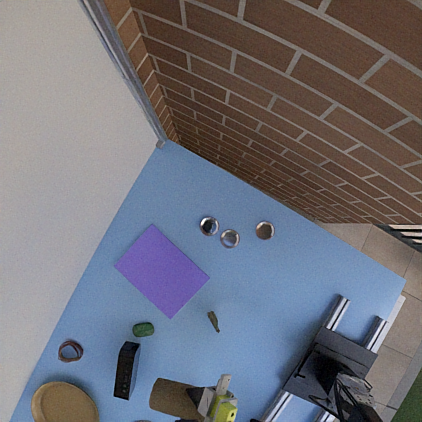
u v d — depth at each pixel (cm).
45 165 34.3
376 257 157.1
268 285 72.6
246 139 94.3
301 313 72.0
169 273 71.8
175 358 71.0
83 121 37.4
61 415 68.7
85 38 28.1
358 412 45.4
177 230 73.7
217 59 55.5
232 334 71.6
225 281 72.7
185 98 85.8
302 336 71.5
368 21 29.0
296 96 54.0
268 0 34.1
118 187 65.2
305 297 72.4
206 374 70.7
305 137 69.5
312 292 72.5
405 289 155.5
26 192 33.2
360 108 46.1
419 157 48.7
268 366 70.9
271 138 82.2
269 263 73.1
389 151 53.3
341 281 72.7
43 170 34.5
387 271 72.9
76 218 51.9
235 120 83.2
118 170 59.6
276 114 66.1
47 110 29.2
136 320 71.8
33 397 67.1
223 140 108.7
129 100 46.7
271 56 45.9
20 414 69.1
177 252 72.2
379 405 149.5
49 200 39.6
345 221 127.9
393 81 35.7
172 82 78.4
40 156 32.4
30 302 49.4
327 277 72.8
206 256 73.2
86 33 27.7
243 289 72.5
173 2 43.5
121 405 69.8
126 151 58.1
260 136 85.2
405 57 30.7
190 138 131.7
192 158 75.2
